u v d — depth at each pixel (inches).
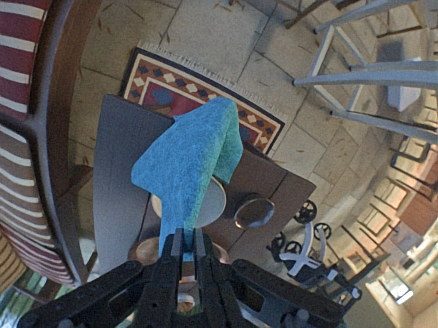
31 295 15.06
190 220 4.17
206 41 20.66
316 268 25.51
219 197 10.00
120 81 21.08
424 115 37.76
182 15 18.13
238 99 25.50
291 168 34.45
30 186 11.31
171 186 5.74
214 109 7.39
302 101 27.46
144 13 16.86
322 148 33.49
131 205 11.17
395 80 7.84
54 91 10.14
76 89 19.69
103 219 11.44
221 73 23.35
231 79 24.02
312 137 31.59
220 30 20.09
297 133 30.52
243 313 33.04
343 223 55.28
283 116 28.35
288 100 27.01
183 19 18.47
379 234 45.66
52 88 9.71
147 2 16.05
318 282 29.20
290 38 21.66
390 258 94.90
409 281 67.98
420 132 10.76
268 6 18.68
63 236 17.76
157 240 13.24
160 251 5.99
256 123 27.96
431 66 8.02
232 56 22.30
